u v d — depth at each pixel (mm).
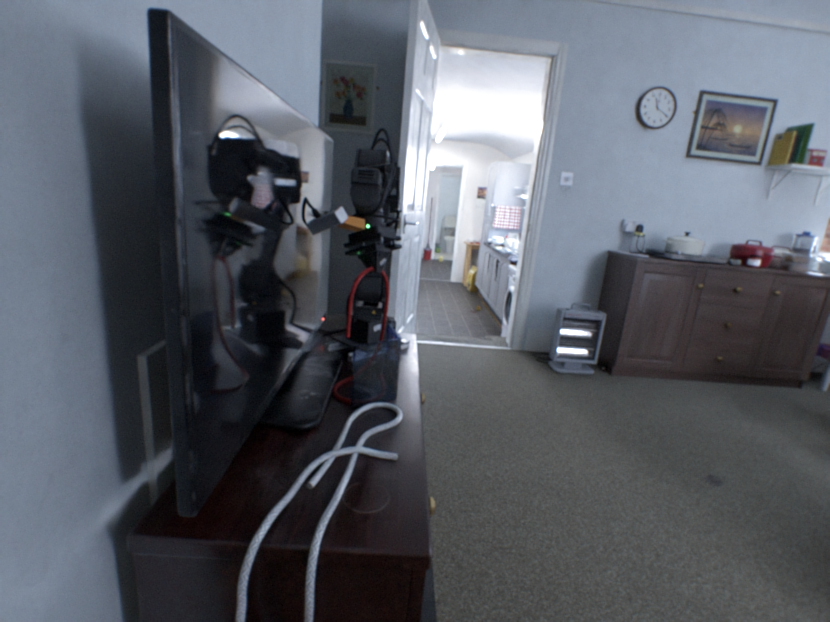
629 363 2908
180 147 411
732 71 2849
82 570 505
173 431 479
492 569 1294
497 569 1295
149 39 379
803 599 1271
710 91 2861
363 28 2729
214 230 500
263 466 671
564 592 1235
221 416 564
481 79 3658
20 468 408
